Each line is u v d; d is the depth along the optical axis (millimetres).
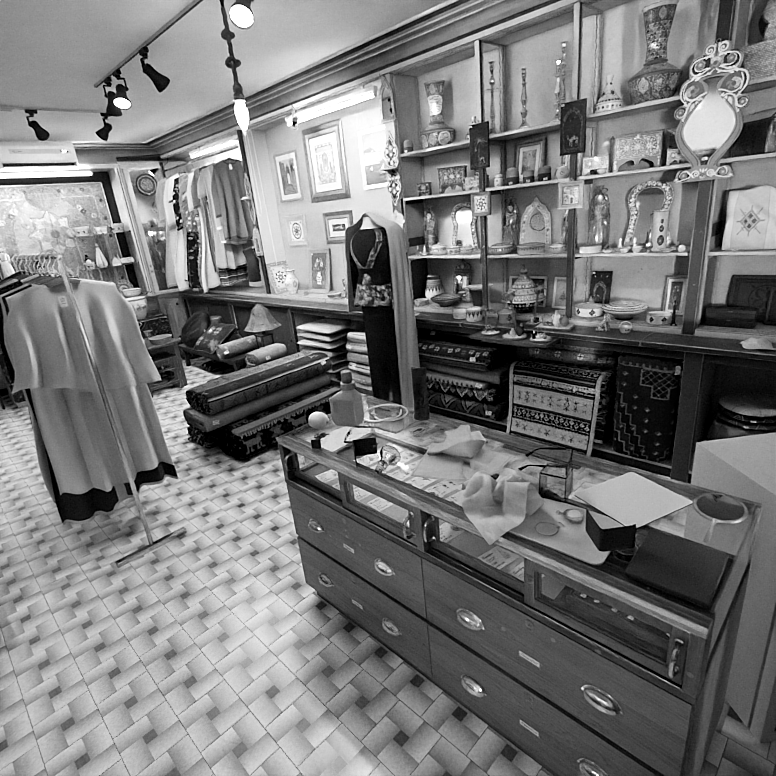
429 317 3936
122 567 2706
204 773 1640
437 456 1747
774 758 1508
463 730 1684
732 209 2525
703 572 1100
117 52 3294
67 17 2701
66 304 2349
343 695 1852
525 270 3497
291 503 2148
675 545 1189
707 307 2882
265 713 1817
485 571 1442
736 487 1504
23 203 6141
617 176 3085
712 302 2924
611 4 2769
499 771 1553
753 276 2744
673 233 2967
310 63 3991
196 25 2997
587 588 1166
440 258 4264
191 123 5694
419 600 1676
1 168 5536
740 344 2564
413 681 1877
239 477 3528
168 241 6759
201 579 2547
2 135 5317
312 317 5541
